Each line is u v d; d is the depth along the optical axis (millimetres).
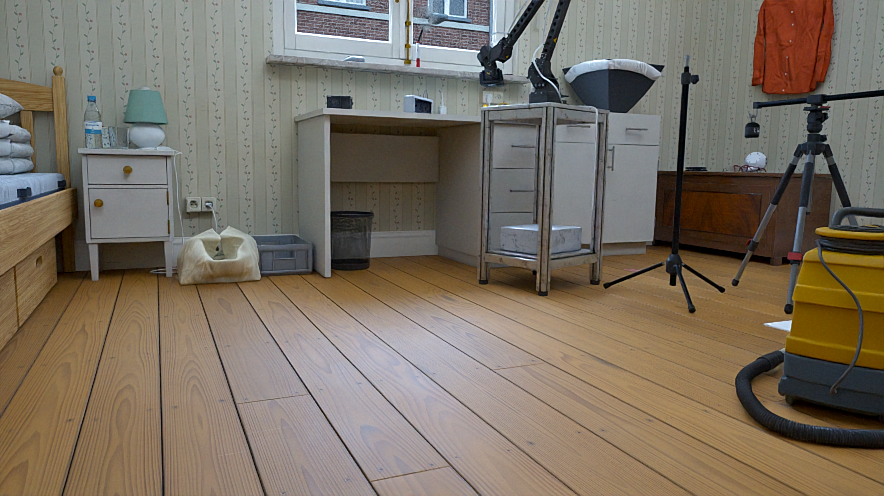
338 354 1681
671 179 4042
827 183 3502
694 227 3876
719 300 2470
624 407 1342
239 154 3119
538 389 1442
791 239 3436
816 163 3653
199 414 1265
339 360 1629
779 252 3409
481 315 2151
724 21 4202
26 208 1719
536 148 2918
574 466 1072
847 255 1285
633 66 3501
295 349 1719
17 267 1826
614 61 3438
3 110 2418
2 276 1647
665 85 4166
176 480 1001
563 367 1604
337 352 1699
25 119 2700
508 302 2366
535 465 1073
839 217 1625
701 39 4245
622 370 1588
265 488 981
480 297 2448
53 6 2731
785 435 1197
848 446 1165
